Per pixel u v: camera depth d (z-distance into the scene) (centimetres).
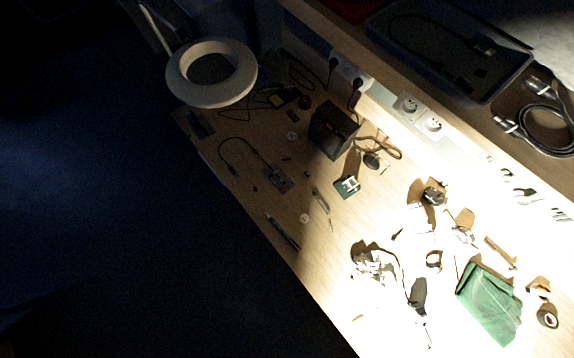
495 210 74.8
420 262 76.3
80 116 200.3
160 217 168.0
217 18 181.8
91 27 243.8
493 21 47.2
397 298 72.0
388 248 77.9
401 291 72.8
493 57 47.4
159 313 144.8
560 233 64.3
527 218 69.4
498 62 46.8
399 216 82.3
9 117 198.3
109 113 202.2
